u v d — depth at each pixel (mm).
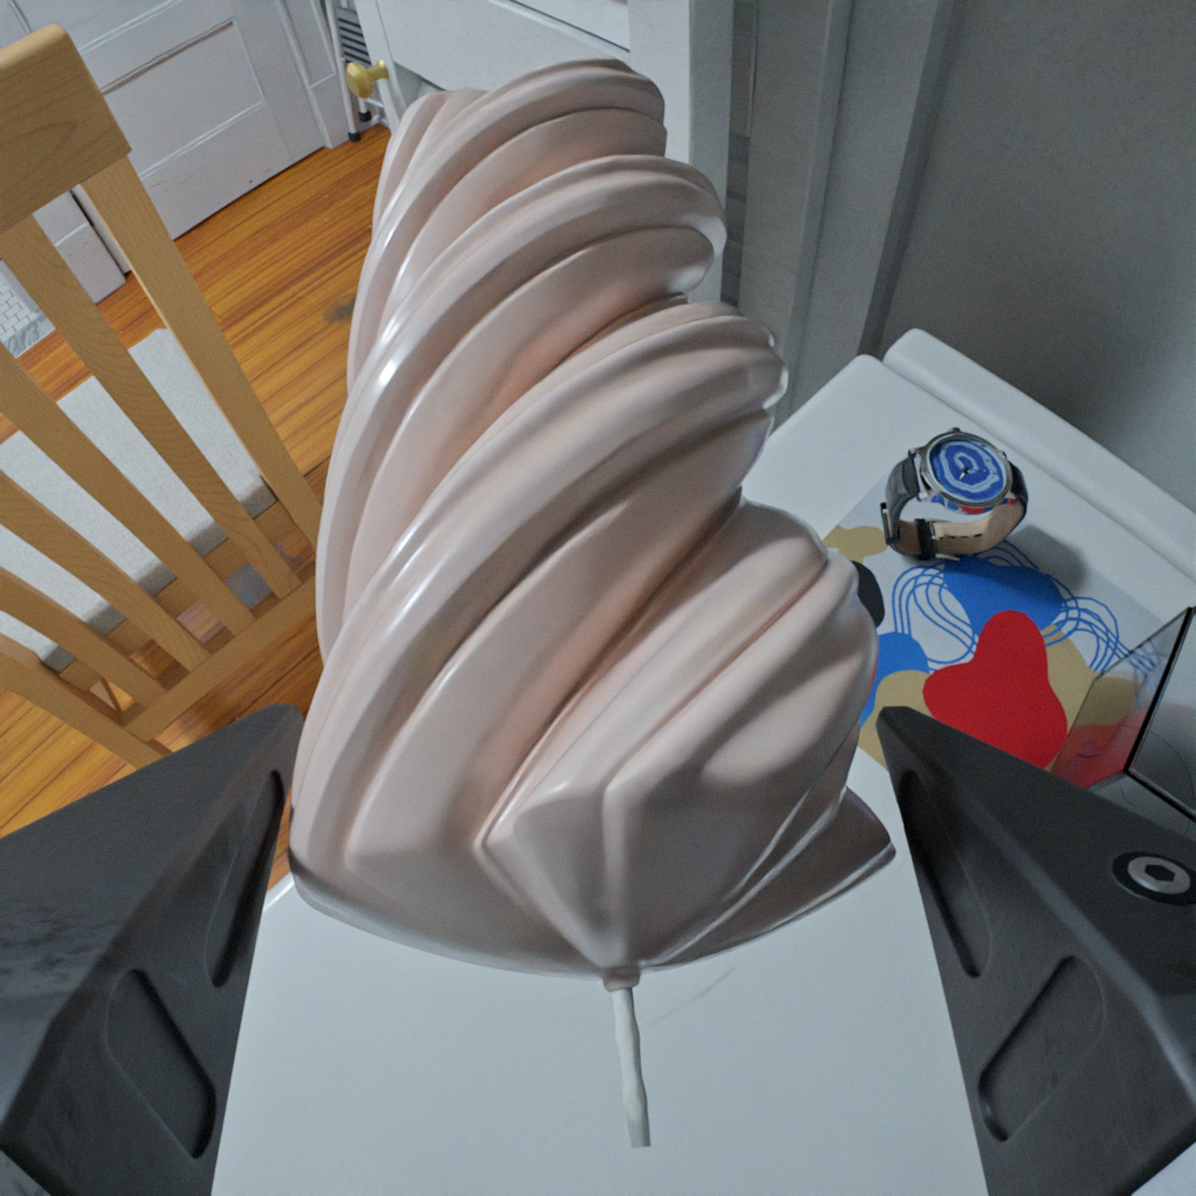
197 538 968
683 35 317
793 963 292
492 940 75
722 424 91
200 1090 62
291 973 305
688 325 91
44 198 501
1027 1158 56
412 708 72
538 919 73
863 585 362
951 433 326
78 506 982
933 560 365
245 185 2100
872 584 362
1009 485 313
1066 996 55
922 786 85
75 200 1760
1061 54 349
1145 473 487
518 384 97
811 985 288
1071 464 388
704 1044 281
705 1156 262
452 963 303
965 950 72
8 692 1424
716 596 77
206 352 728
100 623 935
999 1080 63
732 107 450
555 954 76
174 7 1631
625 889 66
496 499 74
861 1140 259
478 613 73
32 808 1306
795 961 292
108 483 764
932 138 443
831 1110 265
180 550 931
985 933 69
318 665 1395
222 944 69
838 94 420
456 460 94
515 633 72
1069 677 332
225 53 1807
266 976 304
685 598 81
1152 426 460
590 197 103
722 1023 284
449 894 71
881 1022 278
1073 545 365
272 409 1698
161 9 1616
